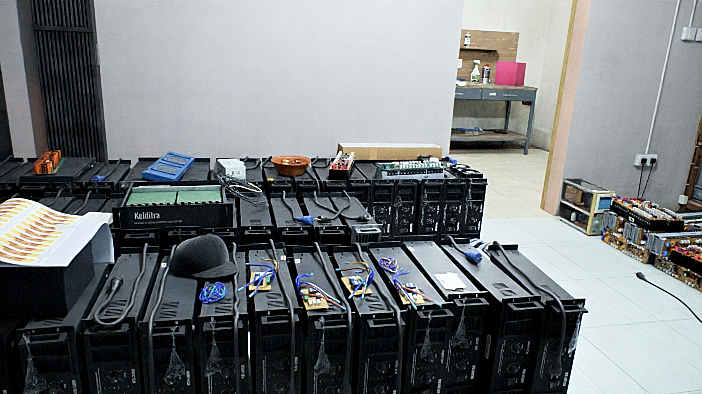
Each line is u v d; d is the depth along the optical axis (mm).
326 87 3485
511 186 5031
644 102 4057
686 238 3131
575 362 2229
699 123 4211
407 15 3460
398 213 3138
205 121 3379
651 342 2413
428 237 2199
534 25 6731
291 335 1498
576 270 3171
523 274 1895
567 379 1788
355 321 1636
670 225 3222
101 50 3125
